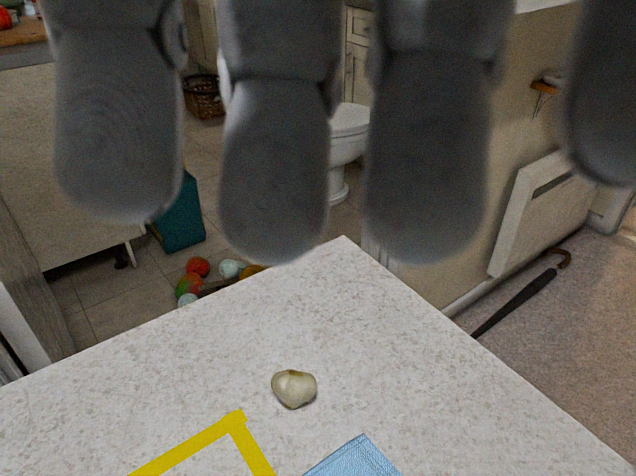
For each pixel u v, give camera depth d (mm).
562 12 1118
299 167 50
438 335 553
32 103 1359
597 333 1603
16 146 1390
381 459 425
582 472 419
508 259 1528
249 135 51
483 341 1573
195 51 3777
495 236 1575
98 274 1853
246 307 591
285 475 417
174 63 54
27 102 1350
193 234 1980
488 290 1769
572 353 1531
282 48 50
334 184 2240
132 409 471
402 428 455
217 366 516
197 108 3132
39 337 825
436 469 422
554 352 1534
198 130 3036
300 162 51
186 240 1974
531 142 1378
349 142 2026
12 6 1574
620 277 1844
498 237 1508
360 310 587
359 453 429
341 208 2258
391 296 608
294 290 618
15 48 1310
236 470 421
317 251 687
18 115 1352
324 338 549
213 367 515
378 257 1207
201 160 2680
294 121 51
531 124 1318
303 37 50
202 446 439
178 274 1854
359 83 2258
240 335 553
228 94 57
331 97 56
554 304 1719
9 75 1289
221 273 1724
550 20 1103
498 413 468
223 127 3077
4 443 441
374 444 441
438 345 541
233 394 486
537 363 1498
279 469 422
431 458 430
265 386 494
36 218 1535
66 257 1672
